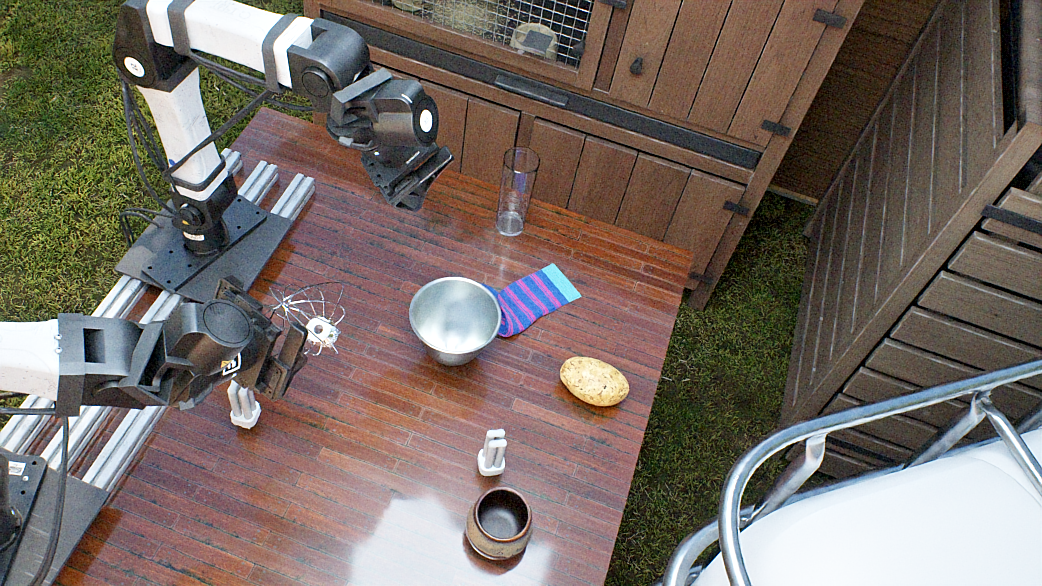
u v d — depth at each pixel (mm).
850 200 2267
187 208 1217
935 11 2027
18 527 1047
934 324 1643
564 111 2078
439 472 1206
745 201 2099
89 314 2217
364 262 1407
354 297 1364
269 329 947
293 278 1372
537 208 1522
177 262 1308
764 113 1875
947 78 1798
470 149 2255
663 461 2160
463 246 1452
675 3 1752
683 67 1857
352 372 1284
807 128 2552
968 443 1153
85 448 1167
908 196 1809
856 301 1912
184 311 833
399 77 2151
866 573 831
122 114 2628
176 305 1288
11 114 2583
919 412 1846
